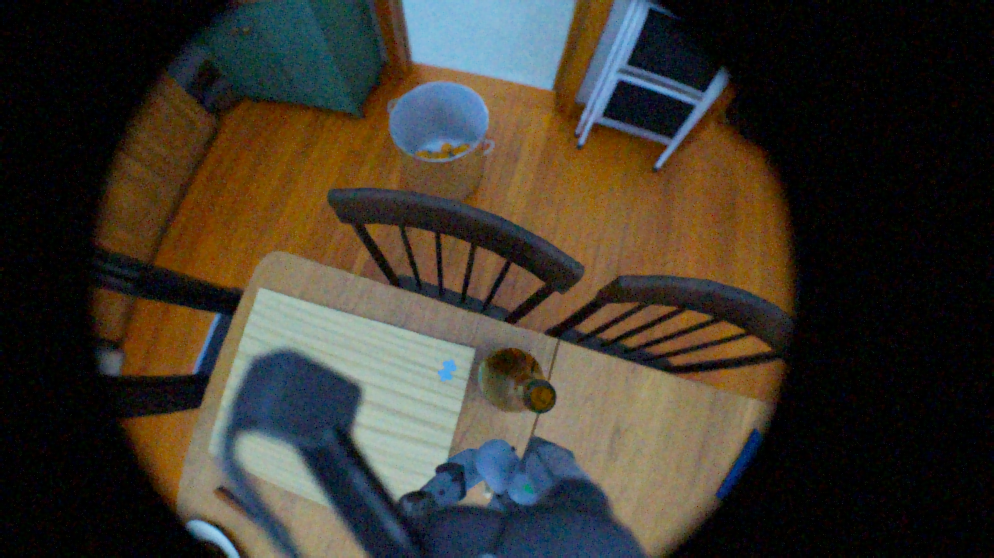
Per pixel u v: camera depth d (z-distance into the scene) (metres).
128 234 1.264
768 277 1.249
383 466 0.510
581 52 1.138
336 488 0.064
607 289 0.464
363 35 1.267
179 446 1.262
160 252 1.489
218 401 0.557
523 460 0.128
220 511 0.509
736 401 0.493
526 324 1.287
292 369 0.064
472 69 1.596
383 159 1.504
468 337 0.554
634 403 0.509
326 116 1.591
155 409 0.784
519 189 1.422
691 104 1.041
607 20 0.981
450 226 0.513
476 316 0.561
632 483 0.480
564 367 0.532
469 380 0.538
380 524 0.061
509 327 0.553
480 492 0.496
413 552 0.060
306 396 0.065
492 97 1.545
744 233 1.303
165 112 1.236
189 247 1.480
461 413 0.527
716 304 0.442
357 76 1.347
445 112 1.308
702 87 0.958
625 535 0.062
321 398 0.067
